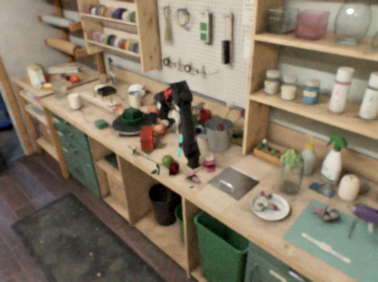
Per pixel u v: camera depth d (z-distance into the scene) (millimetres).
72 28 2582
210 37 1840
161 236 2244
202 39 1830
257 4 1309
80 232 2451
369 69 1322
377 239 1202
